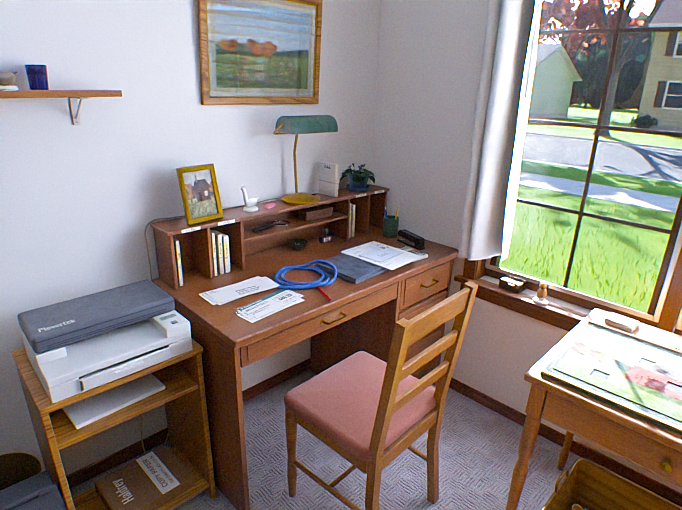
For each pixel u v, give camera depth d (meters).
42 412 1.116
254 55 1.710
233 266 1.801
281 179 1.984
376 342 2.005
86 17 1.303
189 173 1.575
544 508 1.387
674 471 1.017
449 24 1.888
